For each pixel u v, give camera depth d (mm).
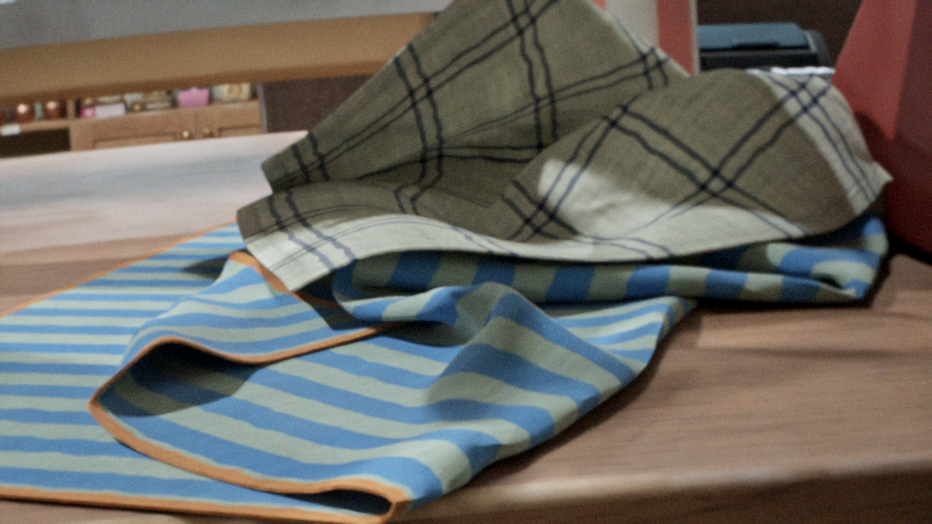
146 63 752
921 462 346
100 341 485
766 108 516
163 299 533
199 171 827
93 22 729
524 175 563
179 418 398
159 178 815
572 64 595
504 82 587
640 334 431
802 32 843
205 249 611
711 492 344
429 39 558
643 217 526
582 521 345
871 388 395
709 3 1589
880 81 534
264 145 907
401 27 754
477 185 647
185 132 5994
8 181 857
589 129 543
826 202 508
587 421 383
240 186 767
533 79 593
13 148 6317
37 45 731
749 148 517
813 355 426
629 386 409
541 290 475
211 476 357
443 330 452
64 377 448
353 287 479
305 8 733
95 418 391
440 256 479
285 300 506
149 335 428
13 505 356
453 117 595
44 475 368
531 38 578
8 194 810
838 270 474
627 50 599
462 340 440
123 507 349
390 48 756
